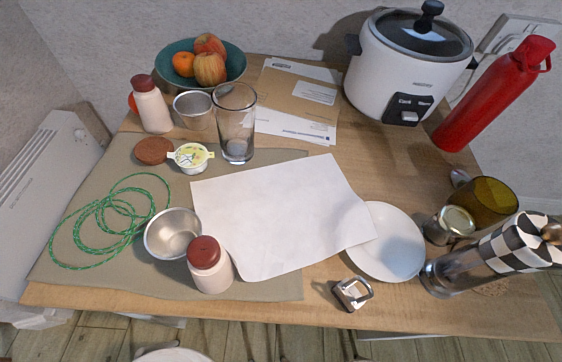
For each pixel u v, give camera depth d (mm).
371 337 876
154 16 682
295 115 585
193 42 652
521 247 249
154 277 366
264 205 448
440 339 1024
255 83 636
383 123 552
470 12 634
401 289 391
